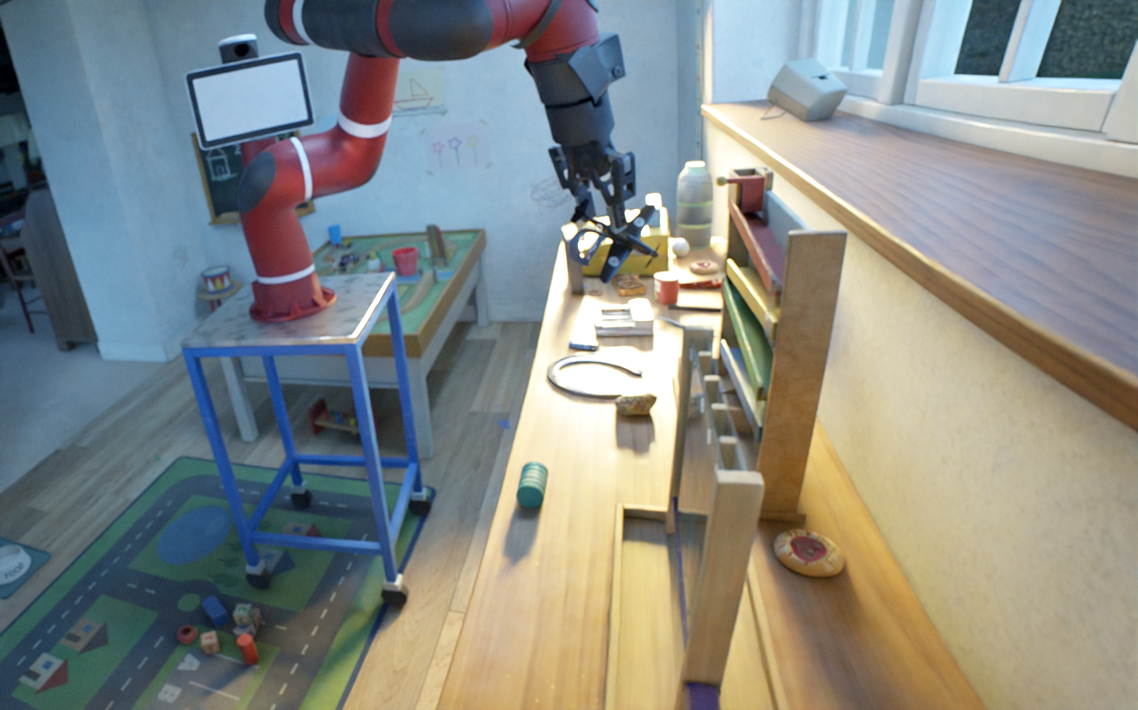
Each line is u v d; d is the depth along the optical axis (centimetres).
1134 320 33.1
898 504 54.2
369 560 169.0
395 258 242.2
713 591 35.8
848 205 61.6
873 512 59.2
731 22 145.9
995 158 66.9
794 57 143.0
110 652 152.8
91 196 307.3
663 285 107.7
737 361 72.6
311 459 186.3
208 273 337.7
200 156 332.3
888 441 56.5
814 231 46.5
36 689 144.3
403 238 297.4
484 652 52.3
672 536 58.4
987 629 41.7
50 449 264.7
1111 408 29.6
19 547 193.2
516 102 254.8
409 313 208.5
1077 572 34.5
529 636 52.7
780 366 51.7
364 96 109.4
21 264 694.4
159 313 326.7
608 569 57.7
